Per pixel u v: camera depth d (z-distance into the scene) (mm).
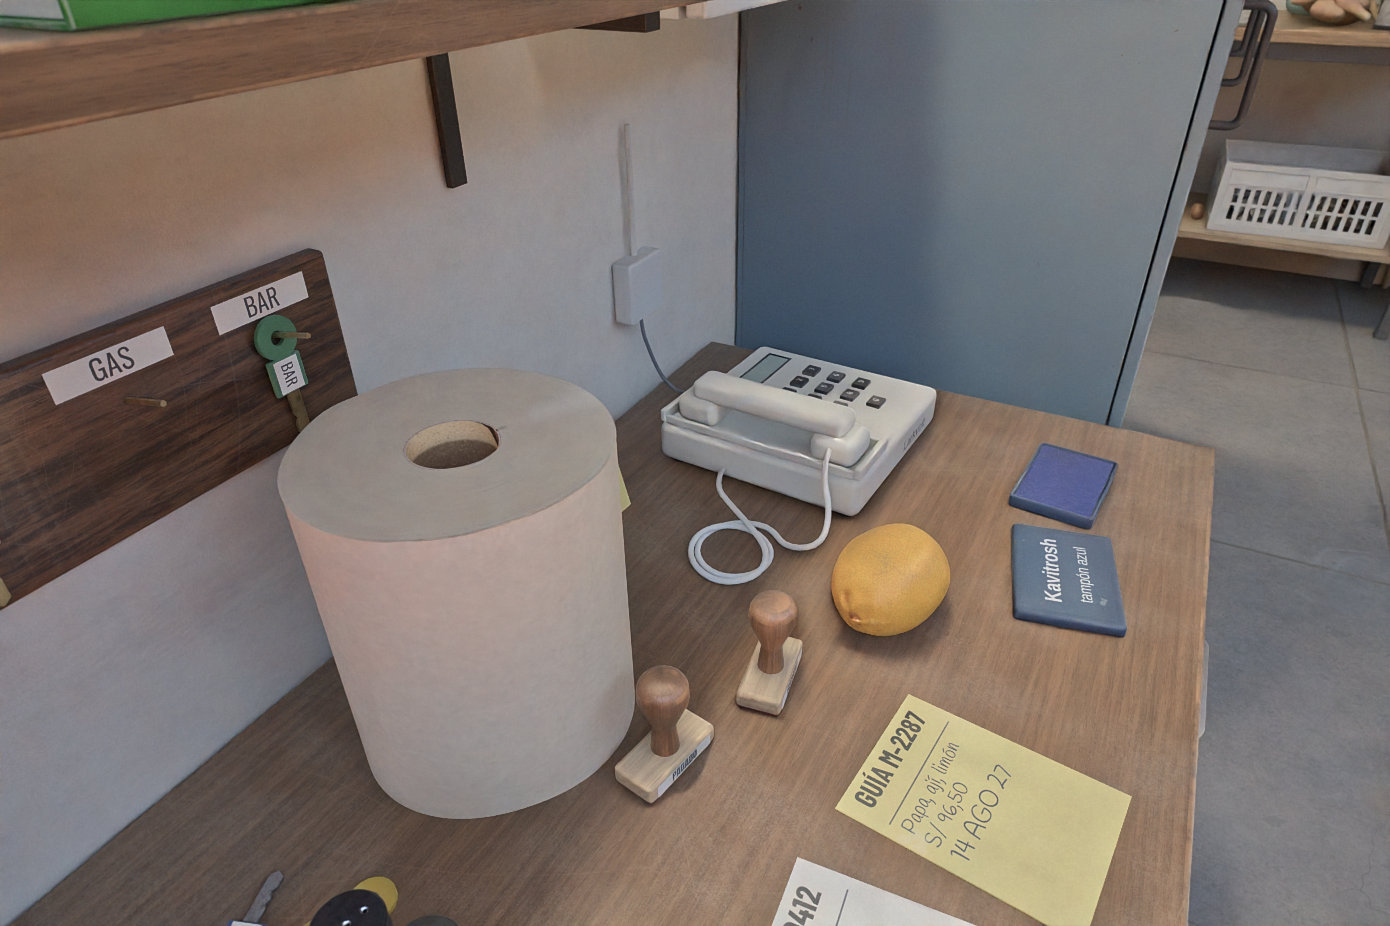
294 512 414
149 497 458
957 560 700
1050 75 815
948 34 838
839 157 946
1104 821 499
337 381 550
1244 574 1845
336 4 278
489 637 438
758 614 548
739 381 782
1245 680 1595
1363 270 3206
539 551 427
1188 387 2547
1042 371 955
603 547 467
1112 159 825
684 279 964
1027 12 799
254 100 471
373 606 421
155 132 429
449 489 434
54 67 213
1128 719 563
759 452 763
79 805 481
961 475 803
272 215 497
